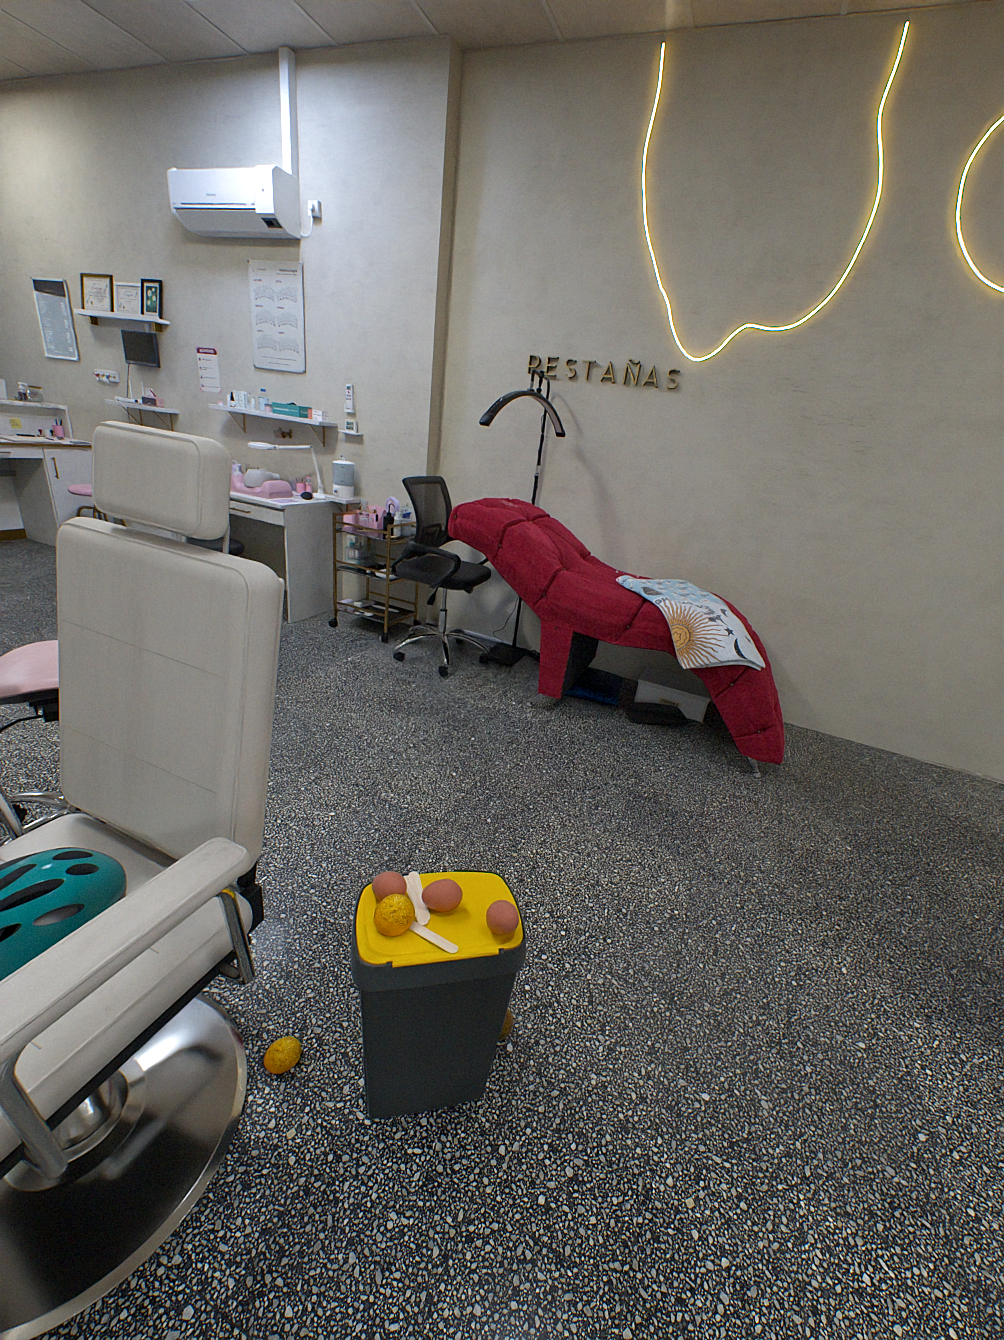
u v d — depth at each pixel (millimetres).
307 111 2959
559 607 2624
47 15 2876
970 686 2759
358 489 3626
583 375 2974
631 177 2604
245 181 3012
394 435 3396
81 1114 962
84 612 925
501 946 967
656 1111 1211
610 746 2651
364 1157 1068
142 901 683
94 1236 901
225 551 936
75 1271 866
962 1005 1568
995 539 2528
